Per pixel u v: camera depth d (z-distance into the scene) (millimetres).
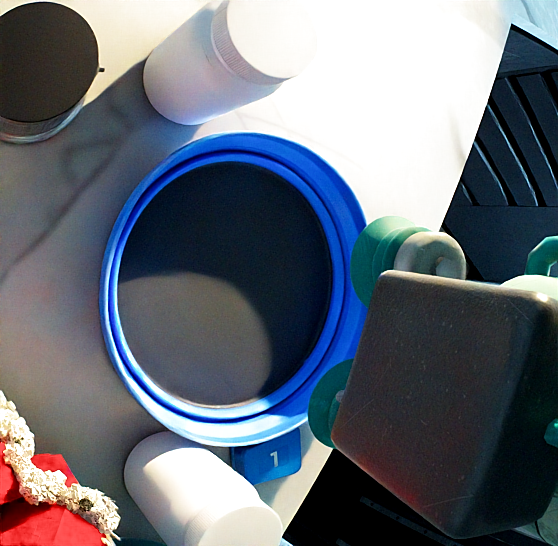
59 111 183
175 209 258
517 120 1110
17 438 177
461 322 56
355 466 787
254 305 290
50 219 221
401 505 676
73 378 234
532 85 969
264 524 199
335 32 317
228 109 223
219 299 276
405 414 61
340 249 318
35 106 176
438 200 400
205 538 181
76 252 231
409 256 127
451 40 405
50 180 219
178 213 259
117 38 228
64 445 232
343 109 327
